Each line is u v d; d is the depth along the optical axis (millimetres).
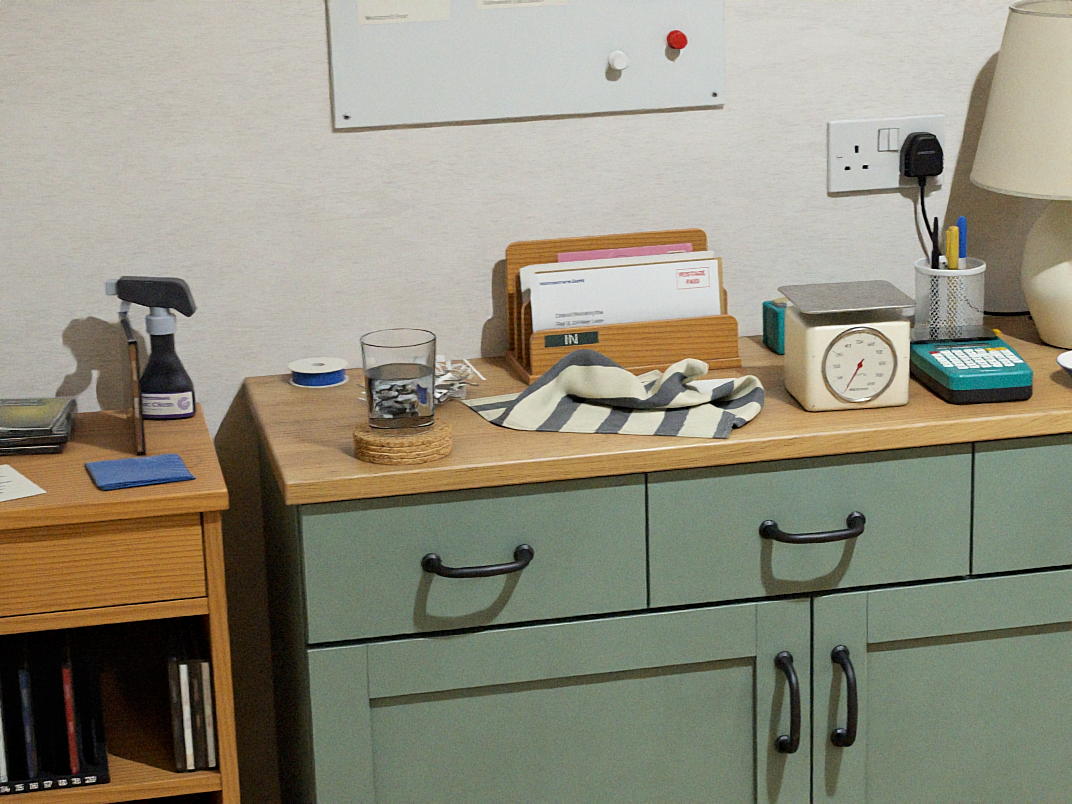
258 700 2847
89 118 2627
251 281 2714
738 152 2798
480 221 2753
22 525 2354
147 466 2458
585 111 2737
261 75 2655
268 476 2658
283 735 2757
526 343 2687
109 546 2392
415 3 2662
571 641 2464
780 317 2746
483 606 2433
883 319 2517
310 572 2383
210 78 2644
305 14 2648
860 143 2818
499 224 2759
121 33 2611
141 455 2513
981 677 2588
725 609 2492
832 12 2779
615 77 2734
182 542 2407
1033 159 2630
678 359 2693
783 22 2769
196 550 2412
